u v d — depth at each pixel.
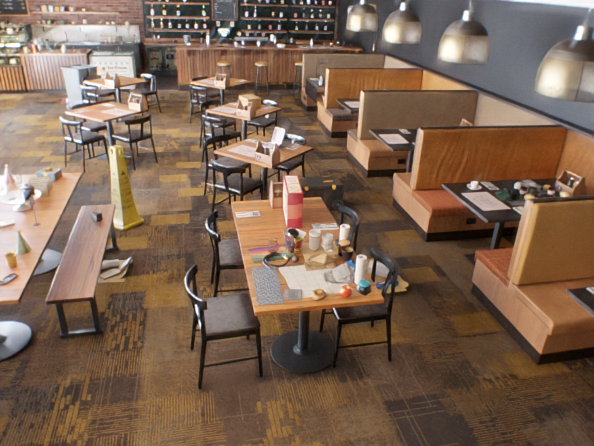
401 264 5.113
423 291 4.677
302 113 10.727
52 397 3.345
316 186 6.061
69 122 6.857
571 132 5.789
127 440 3.060
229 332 3.350
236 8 14.051
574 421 3.308
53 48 11.840
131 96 7.562
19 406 3.261
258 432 3.155
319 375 3.635
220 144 7.938
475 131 5.592
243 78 12.630
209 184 6.403
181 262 4.999
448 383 3.601
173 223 5.776
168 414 3.258
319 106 9.743
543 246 3.853
